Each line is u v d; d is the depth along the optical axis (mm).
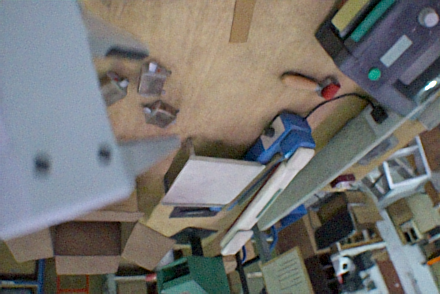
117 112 581
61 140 93
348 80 647
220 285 1129
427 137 2894
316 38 509
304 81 591
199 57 514
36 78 92
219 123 680
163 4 417
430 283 4600
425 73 515
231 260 1647
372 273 7920
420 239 4854
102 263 892
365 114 742
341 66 446
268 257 1043
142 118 612
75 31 114
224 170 722
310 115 730
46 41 100
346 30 438
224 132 713
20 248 668
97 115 110
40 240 670
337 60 452
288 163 655
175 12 432
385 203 5090
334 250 3792
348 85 662
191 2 424
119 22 424
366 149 732
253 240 3418
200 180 738
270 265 994
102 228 928
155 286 3306
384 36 396
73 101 103
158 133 663
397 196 4925
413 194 5173
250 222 787
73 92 104
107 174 104
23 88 87
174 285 1086
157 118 579
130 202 714
